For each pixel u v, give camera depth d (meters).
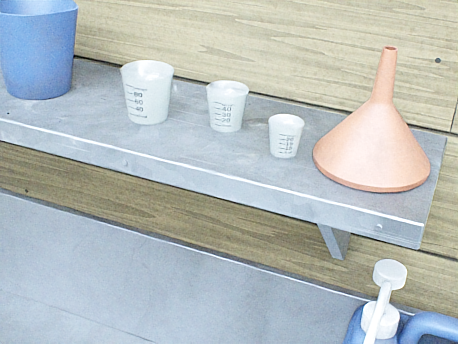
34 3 0.805
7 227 1.110
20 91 0.774
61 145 0.718
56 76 0.775
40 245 1.099
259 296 0.960
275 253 0.934
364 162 0.634
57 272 1.114
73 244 1.065
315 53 0.770
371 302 0.816
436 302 0.867
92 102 0.784
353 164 0.637
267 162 0.676
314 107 0.805
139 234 0.997
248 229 0.933
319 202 0.622
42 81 0.768
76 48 0.901
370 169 0.632
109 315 1.113
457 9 0.687
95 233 1.033
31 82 0.765
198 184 0.669
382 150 0.633
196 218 0.961
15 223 1.097
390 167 0.632
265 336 0.993
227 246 0.963
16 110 0.755
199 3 0.798
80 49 0.900
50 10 0.808
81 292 1.114
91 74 0.859
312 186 0.639
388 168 0.632
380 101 0.638
